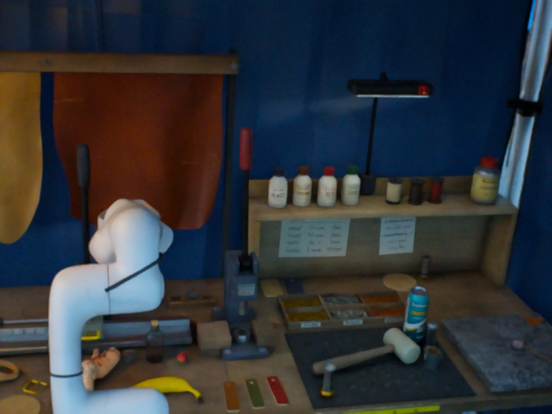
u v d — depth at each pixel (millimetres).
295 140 2125
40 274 2106
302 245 2128
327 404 1613
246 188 1698
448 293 2126
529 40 5655
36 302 1948
